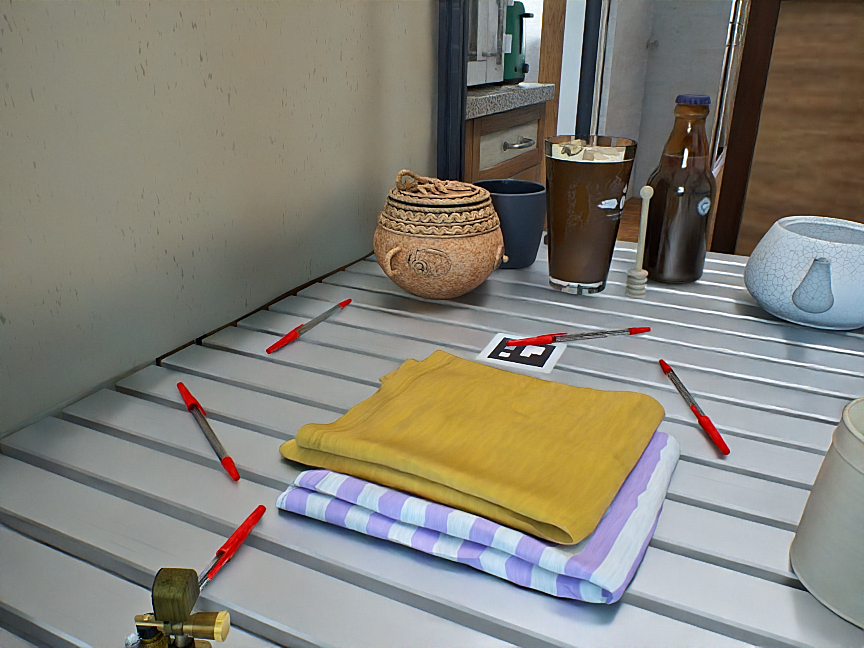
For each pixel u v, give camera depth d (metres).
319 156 0.722
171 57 0.526
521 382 0.492
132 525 0.372
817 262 0.557
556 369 0.553
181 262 0.572
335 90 0.725
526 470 0.379
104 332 0.518
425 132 0.927
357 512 0.366
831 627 0.312
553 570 0.325
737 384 0.532
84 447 0.442
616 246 0.885
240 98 0.600
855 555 0.308
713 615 0.318
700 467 0.428
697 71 4.452
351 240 0.802
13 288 0.448
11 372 0.456
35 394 0.475
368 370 0.548
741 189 1.225
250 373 0.541
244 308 0.652
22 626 0.318
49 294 0.472
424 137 0.926
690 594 0.330
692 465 0.430
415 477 0.380
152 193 0.532
